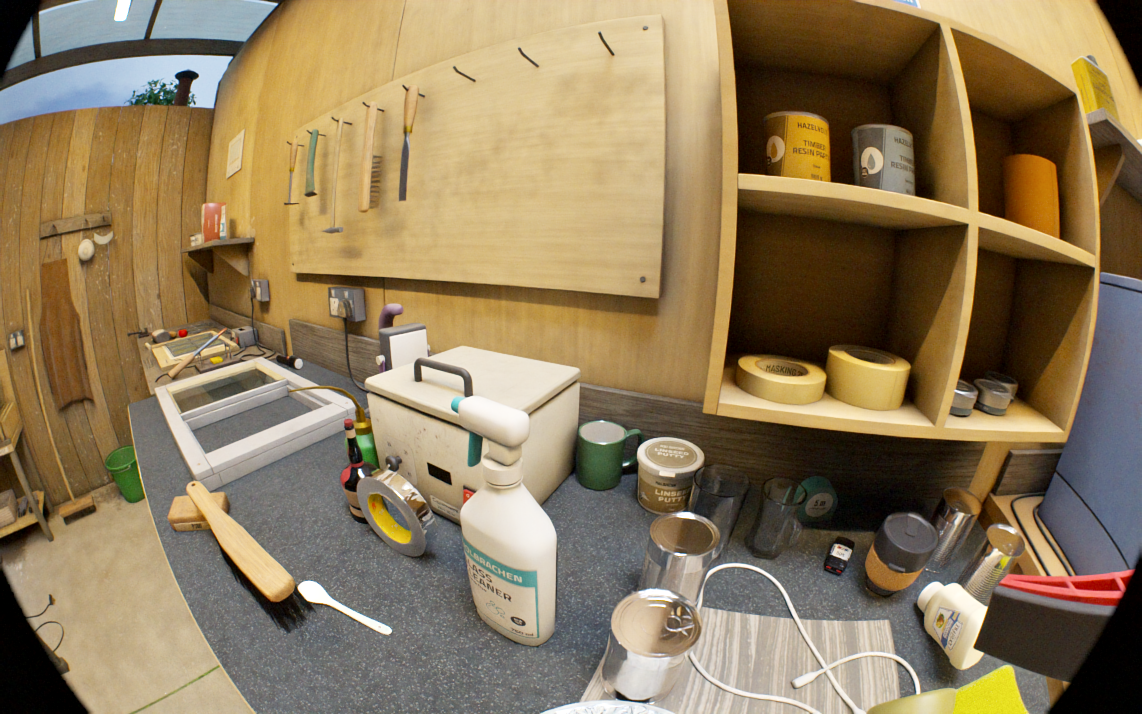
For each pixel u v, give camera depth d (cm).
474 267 75.4
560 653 29.7
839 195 30.0
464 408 29.0
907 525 30.0
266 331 129.2
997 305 35.8
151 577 65.4
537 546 27.5
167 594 63.9
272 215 117.1
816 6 27.0
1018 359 31.2
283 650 22.0
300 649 23.1
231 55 147.6
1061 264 19.9
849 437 51.2
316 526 43.2
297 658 21.8
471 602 35.8
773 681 22.7
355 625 28.9
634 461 63.9
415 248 81.5
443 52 72.4
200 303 175.0
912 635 20.8
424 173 77.0
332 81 91.1
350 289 93.6
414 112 71.0
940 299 30.2
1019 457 33.3
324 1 90.2
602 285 65.0
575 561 43.9
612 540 48.0
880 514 44.6
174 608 60.2
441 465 47.4
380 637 28.3
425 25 73.2
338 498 50.7
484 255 73.9
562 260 67.2
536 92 63.1
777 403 38.0
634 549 46.0
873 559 30.3
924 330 34.0
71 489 62.7
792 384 37.2
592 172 61.9
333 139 90.0
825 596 32.3
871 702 15.1
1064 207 17.5
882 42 28.2
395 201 82.1
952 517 28.0
